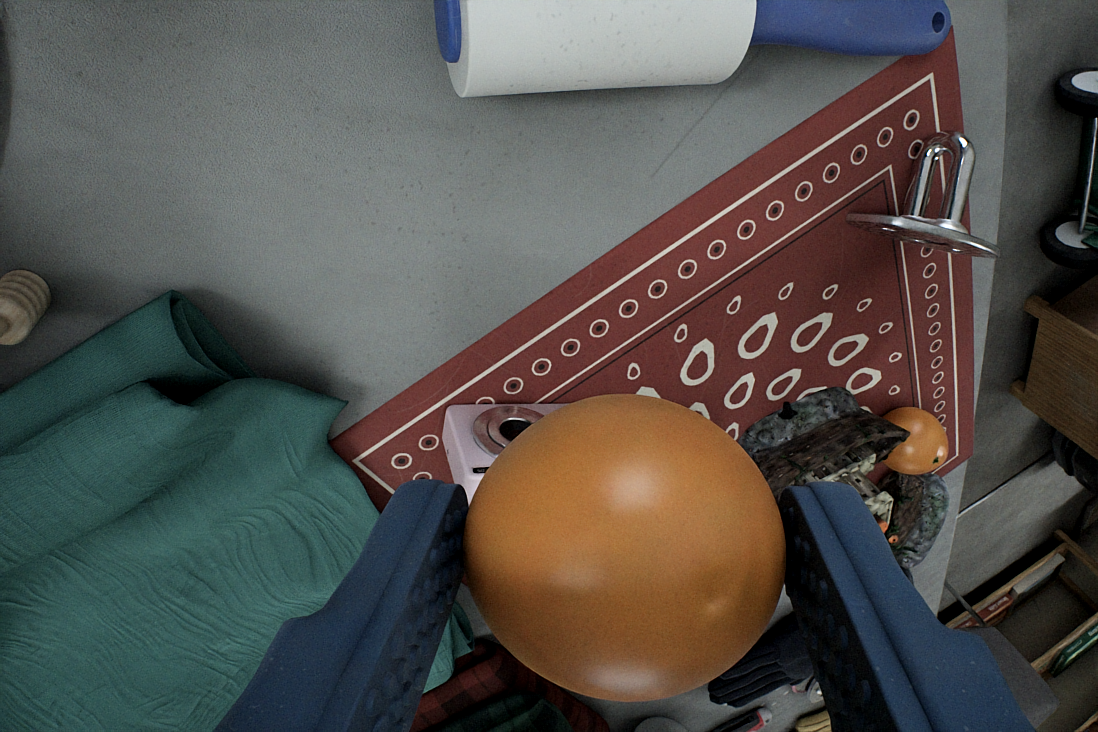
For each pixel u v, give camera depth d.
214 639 0.327
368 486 0.323
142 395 0.209
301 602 0.333
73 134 0.194
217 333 0.248
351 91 0.218
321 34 0.204
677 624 0.076
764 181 0.294
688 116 0.264
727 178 0.287
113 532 0.264
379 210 0.245
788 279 0.334
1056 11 1.145
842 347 0.381
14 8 0.166
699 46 0.198
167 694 0.320
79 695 0.304
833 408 0.386
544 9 0.176
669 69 0.205
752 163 0.286
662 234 0.293
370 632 0.070
